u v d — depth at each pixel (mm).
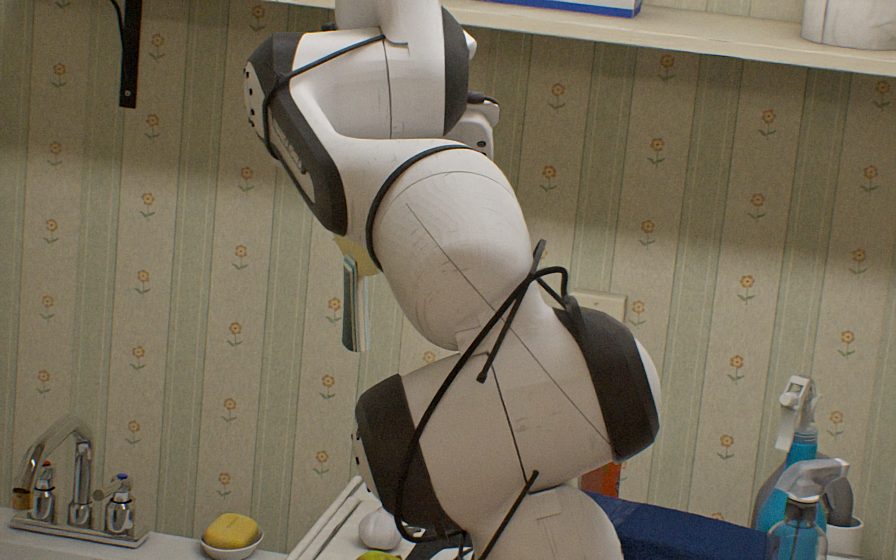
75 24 2996
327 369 3027
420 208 1657
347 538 2713
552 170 2903
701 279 2893
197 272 3036
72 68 3010
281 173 2981
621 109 2867
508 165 2913
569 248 2920
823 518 2647
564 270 1639
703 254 2885
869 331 2862
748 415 2918
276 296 3019
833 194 2834
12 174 3061
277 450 3067
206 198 3010
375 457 1606
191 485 3106
